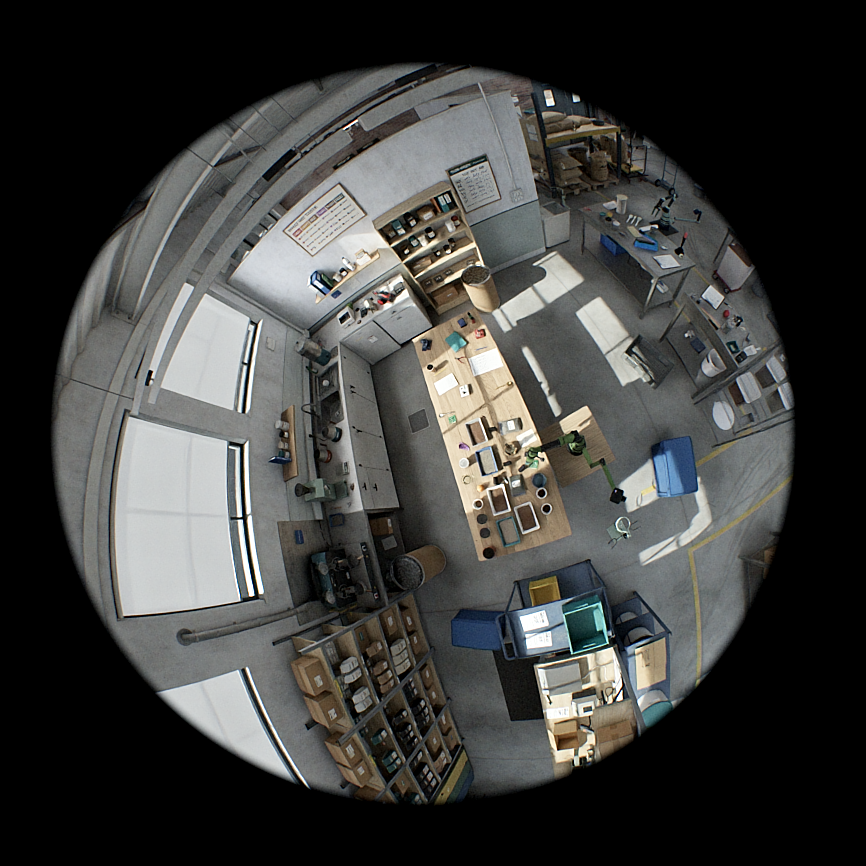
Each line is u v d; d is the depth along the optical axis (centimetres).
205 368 197.0
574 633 134.9
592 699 99.2
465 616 245.1
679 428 193.3
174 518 129.7
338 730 118.3
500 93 91.4
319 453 278.6
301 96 103.0
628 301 243.3
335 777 83.7
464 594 269.7
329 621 207.7
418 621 270.9
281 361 301.1
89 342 75.7
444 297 350.0
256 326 286.3
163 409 141.0
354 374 352.3
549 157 238.5
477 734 192.3
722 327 114.9
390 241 247.7
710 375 161.4
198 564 132.5
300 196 401.6
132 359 116.2
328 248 250.9
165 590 97.9
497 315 332.4
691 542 159.5
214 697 78.1
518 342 309.8
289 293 292.9
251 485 203.9
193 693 67.6
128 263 77.5
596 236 276.1
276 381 282.8
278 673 131.5
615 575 196.8
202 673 81.7
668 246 150.7
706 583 133.8
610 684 105.4
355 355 376.0
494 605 250.1
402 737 145.4
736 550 121.3
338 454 288.5
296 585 200.1
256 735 78.0
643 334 229.3
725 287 158.5
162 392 142.4
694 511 166.1
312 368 336.3
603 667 115.4
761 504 112.1
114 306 92.3
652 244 156.1
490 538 190.5
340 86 127.0
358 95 20.4
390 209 220.9
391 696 166.9
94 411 80.9
